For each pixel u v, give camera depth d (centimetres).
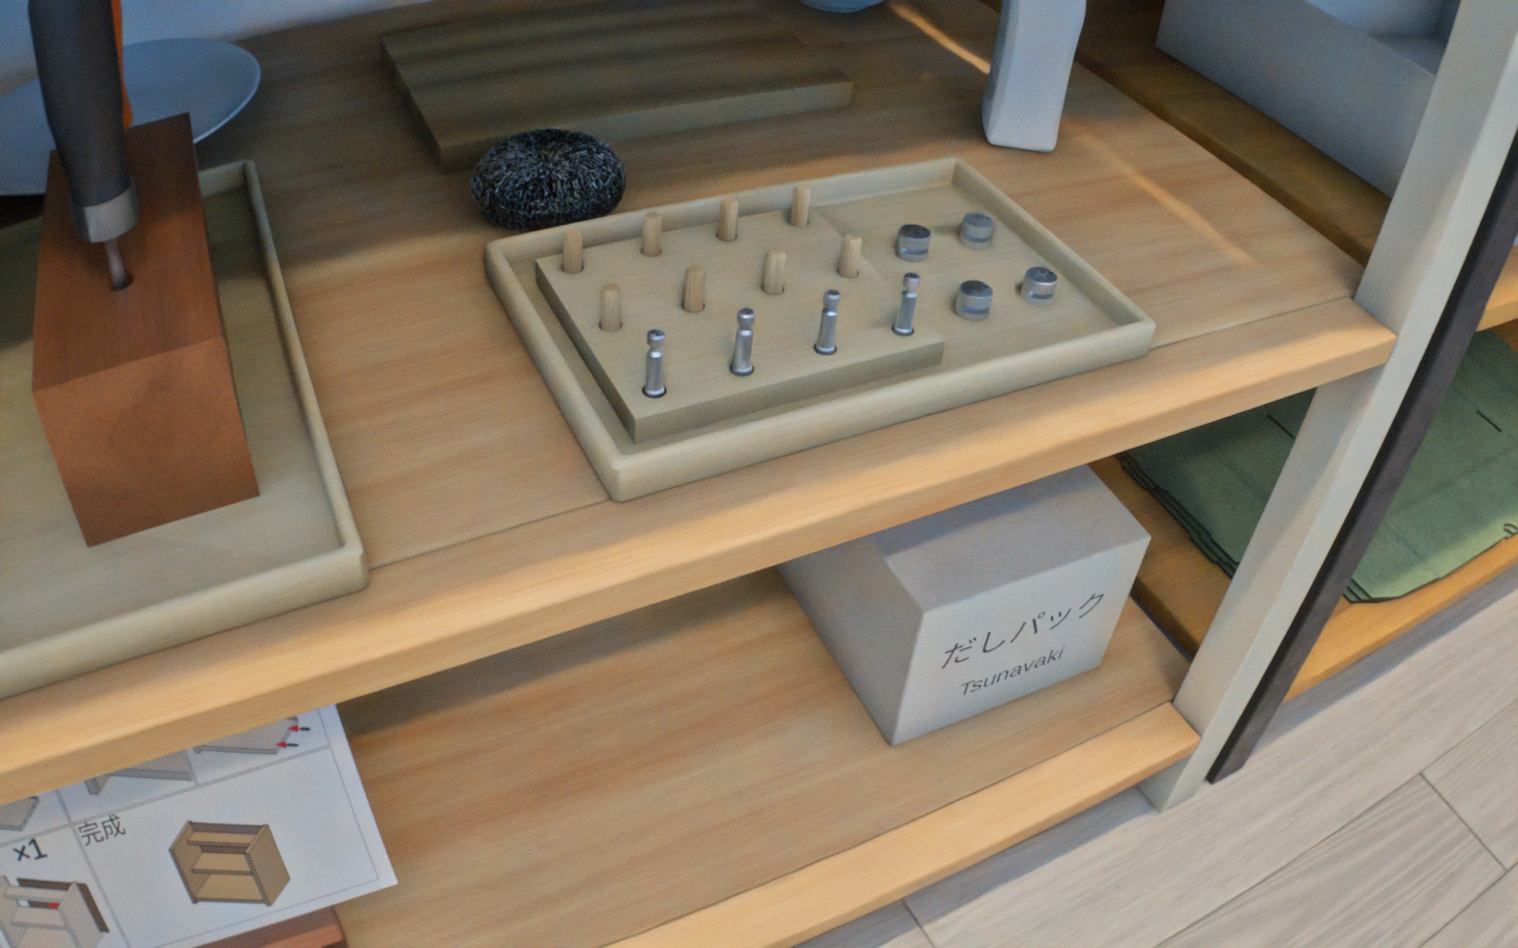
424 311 49.5
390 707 74.3
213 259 49.9
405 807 69.1
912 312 48.9
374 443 43.2
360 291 50.1
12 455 39.1
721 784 74.1
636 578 40.4
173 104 60.8
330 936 59.1
